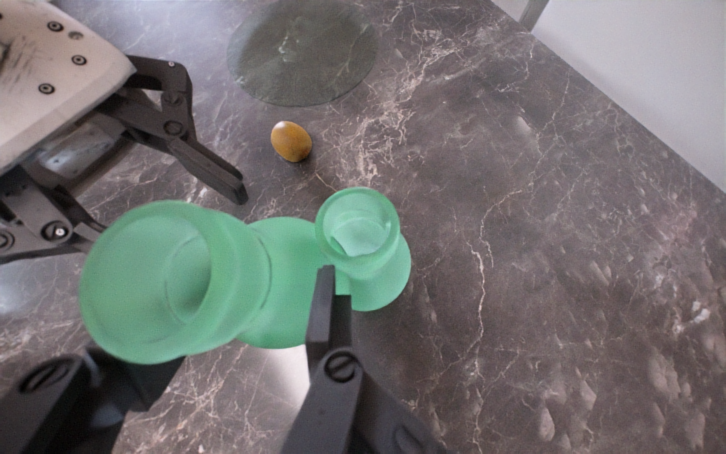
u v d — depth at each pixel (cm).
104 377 6.7
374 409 6.1
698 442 24.9
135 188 35.0
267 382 27.4
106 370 6.8
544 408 26.1
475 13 44.1
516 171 34.5
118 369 7.1
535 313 28.9
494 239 31.7
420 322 28.9
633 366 27.1
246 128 37.7
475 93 38.8
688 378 26.6
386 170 35.0
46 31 11.1
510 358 27.6
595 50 43.5
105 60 11.7
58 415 5.6
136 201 34.4
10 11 10.9
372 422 5.8
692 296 29.1
